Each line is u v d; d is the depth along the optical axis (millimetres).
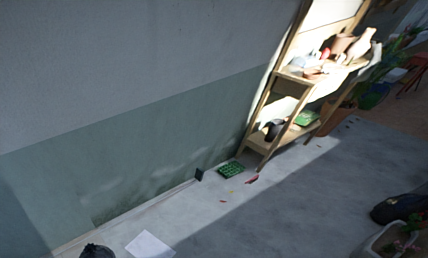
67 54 768
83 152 1128
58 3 658
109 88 949
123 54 875
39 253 1589
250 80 1463
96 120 1031
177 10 865
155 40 905
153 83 1055
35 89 793
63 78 818
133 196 1730
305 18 1241
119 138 1195
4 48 665
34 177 1074
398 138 2330
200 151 1794
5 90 745
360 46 1433
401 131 2407
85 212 1530
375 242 1376
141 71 973
